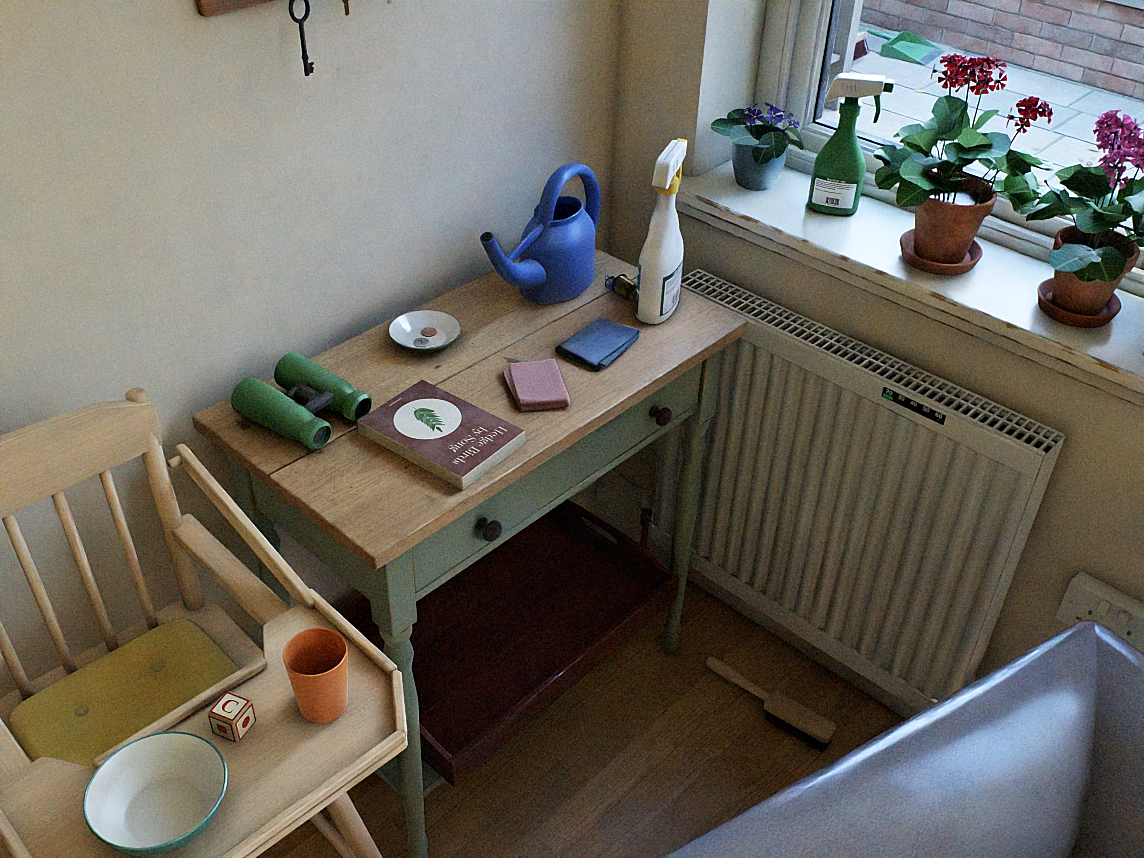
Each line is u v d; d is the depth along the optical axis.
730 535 2.120
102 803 1.084
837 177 1.789
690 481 1.958
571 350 1.682
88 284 1.383
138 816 1.093
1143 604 1.678
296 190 1.553
